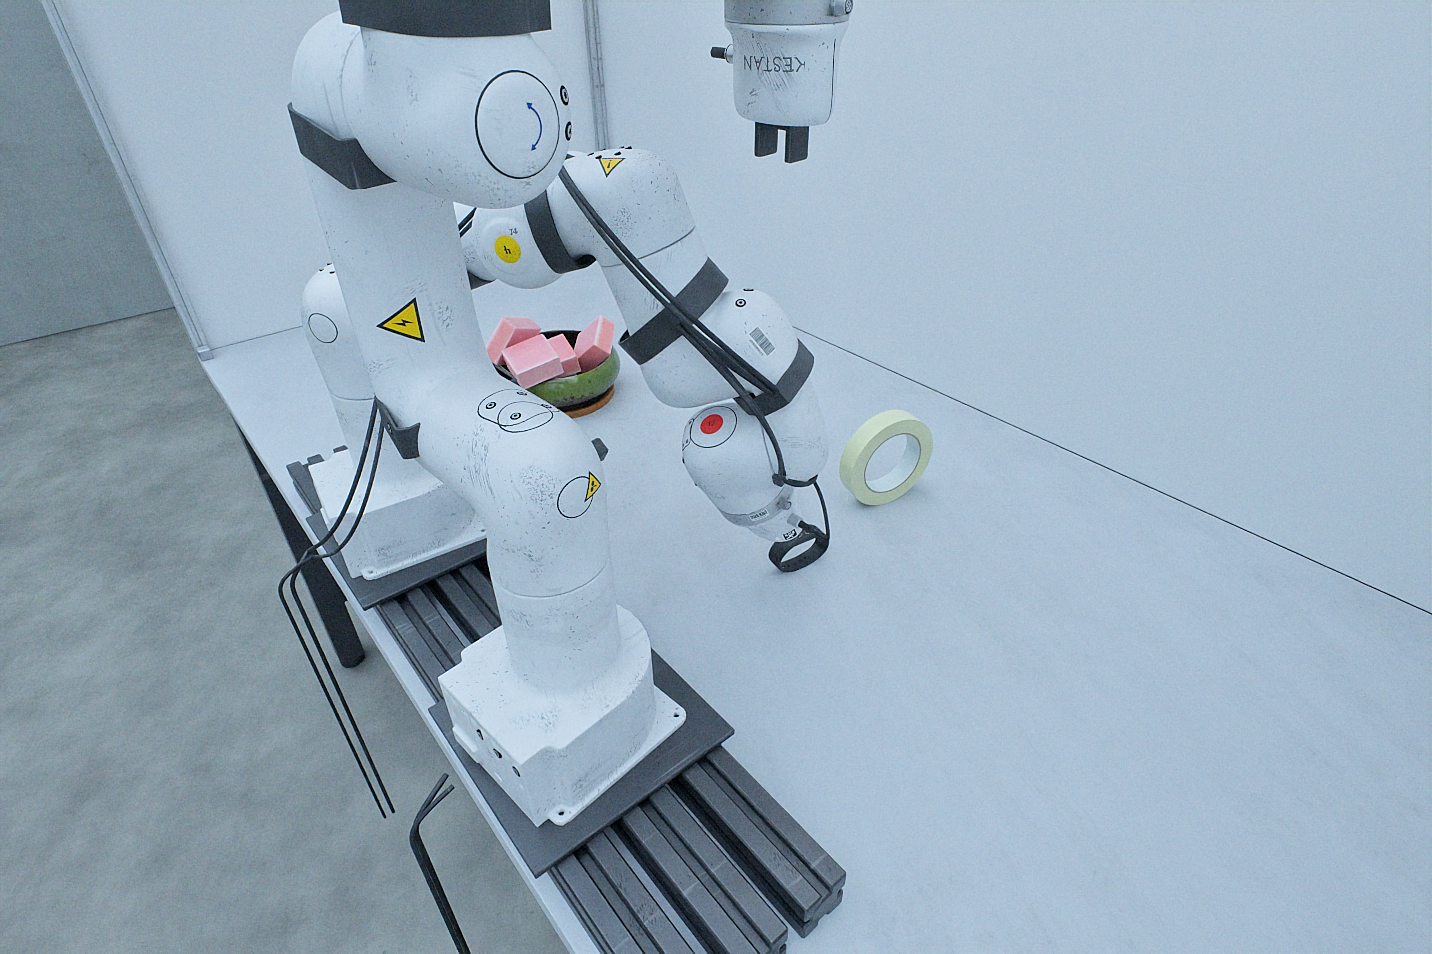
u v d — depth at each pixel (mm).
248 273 1252
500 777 548
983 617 761
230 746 1502
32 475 2265
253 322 1289
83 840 1347
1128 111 800
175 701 1591
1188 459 890
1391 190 666
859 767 625
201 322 1239
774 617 763
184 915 1242
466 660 563
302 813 1386
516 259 562
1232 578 805
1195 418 866
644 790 558
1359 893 541
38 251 2932
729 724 606
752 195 1282
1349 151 677
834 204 1153
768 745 642
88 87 1020
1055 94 849
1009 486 941
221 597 1841
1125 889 544
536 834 532
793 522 702
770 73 467
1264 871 554
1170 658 717
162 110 1091
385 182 377
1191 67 743
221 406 2593
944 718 664
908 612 767
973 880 550
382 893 1269
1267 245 751
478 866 1305
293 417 1086
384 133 335
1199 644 731
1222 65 724
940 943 516
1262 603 775
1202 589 792
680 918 530
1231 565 822
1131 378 905
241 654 1695
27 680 1638
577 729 513
